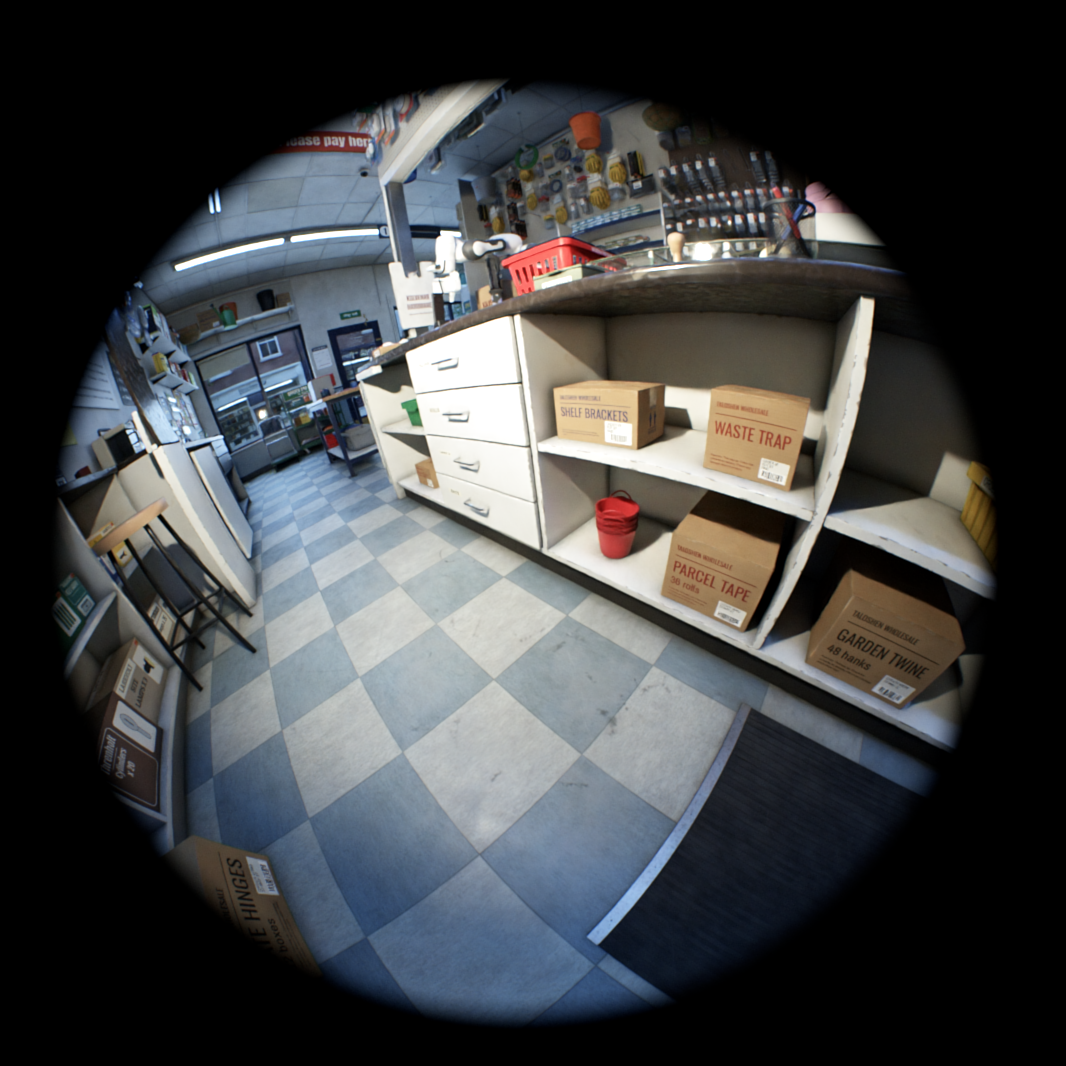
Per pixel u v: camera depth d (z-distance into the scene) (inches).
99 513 24.76
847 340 10.63
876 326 11.16
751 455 18.16
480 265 109.67
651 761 21.07
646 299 19.12
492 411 32.52
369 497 79.80
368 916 12.14
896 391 13.28
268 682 31.28
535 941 11.14
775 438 16.21
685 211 53.60
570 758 22.59
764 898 9.81
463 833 18.15
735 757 19.24
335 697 29.49
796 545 19.08
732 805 16.20
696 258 63.09
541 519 37.17
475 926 12.19
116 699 14.93
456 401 36.37
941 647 9.75
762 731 20.20
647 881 13.43
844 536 21.12
